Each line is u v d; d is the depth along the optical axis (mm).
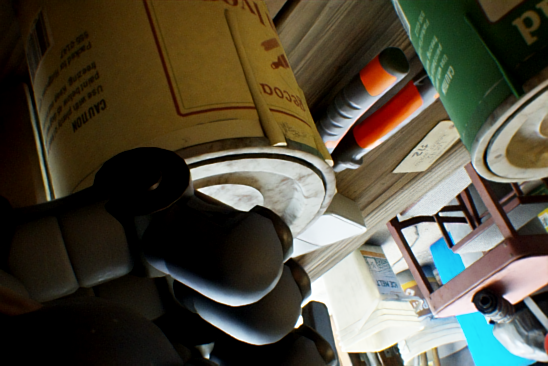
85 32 266
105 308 56
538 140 324
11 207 84
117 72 254
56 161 267
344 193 600
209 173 245
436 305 2096
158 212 84
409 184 626
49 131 274
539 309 2192
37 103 291
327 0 381
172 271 85
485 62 285
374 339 2895
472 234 2171
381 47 434
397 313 2673
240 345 102
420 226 2864
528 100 278
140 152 91
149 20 262
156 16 262
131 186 86
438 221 2298
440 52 310
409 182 622
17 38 338
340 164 504
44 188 330
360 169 570
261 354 100
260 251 81
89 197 85
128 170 88
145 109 245
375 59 411
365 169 573
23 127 345
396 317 2663
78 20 270
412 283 3263
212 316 95
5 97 359
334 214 564
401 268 3266
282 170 259
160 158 90
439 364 3297
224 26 268
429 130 548
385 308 2633
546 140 326
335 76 445
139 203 84
